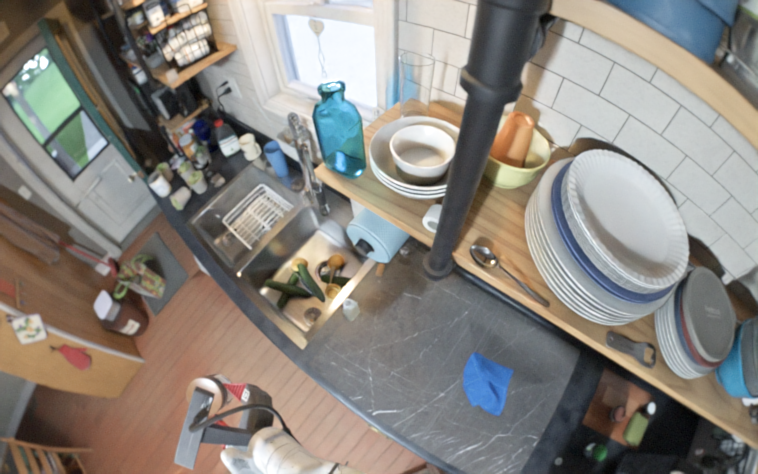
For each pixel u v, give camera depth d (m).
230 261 1.232
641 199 0.333
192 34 0.682
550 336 0.875
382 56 0.549
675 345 0.258
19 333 0.540
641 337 0.312
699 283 0.272
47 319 0.784
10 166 0.741
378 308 0.940
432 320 0.919
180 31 0.681
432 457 0.684
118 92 1.379
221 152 1.356
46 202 1.135
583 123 0.405
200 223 1.159
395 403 0.777
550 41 0.342
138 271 1.723
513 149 0.404
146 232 2.137
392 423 0.743
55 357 0.787
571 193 0.311
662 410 0.666
